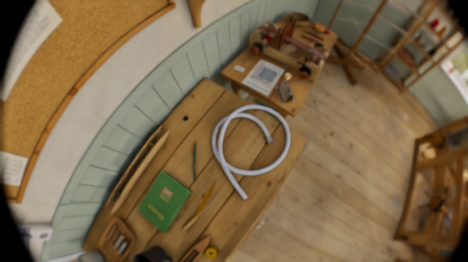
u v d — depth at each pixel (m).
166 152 0.607
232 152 0.613
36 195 0.193
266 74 0.775
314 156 1.356
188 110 0.676
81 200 0.385
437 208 0.661
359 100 1.600
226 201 0.547
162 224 0.487
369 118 1.515
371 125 1.483
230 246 0.485
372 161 1.332
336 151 1.373
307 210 1.186
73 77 0.221
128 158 0.571
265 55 0.831
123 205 0.517
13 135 0.110
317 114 1.511
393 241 0.990
